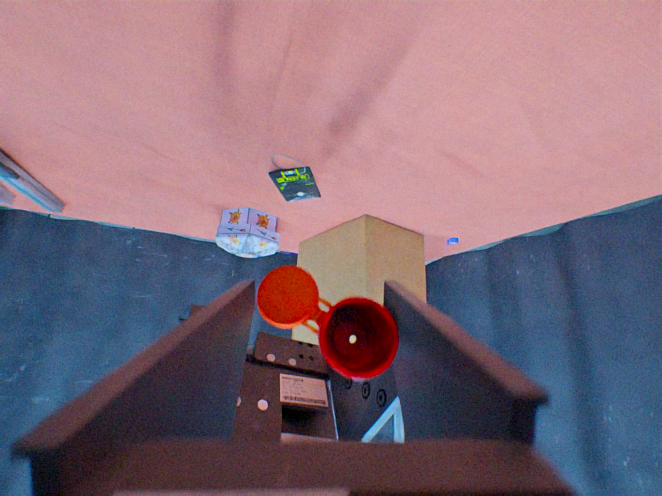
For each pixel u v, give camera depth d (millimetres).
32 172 408
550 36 183
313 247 590
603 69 202
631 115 240
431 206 430
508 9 169
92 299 584
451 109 246
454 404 51
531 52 193
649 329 361
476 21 177
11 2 184
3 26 200
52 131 312
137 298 601
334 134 287
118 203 499
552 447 435
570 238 445
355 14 177
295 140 300
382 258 471
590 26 175
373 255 460
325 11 177
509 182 352
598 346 392
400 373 85
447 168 332
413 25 181
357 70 215
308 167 345
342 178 369
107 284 598
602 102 229
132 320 589
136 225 612
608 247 408
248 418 147
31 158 371
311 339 538
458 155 307
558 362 455
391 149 304
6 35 206
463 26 180
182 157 345
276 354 189
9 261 538
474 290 606
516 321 511
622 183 338
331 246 535
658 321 355
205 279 672
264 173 369
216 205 480
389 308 98
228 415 76
